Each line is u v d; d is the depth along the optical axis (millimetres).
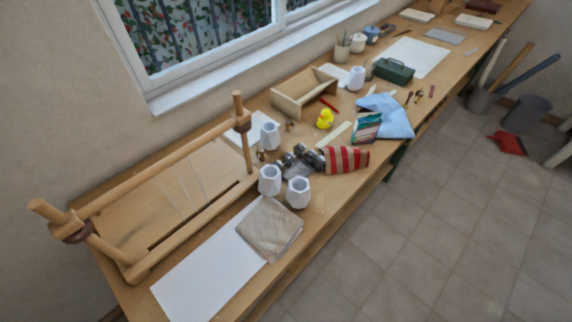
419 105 1163
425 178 1997
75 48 645
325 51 1487
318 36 1358
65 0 584
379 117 930
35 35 580
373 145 1004
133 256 688
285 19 1243
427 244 1655
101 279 1177
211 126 1091
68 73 663
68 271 1014
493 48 2281
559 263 1566
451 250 1628
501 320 1378
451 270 1549
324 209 823
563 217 1765
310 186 882
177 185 838
